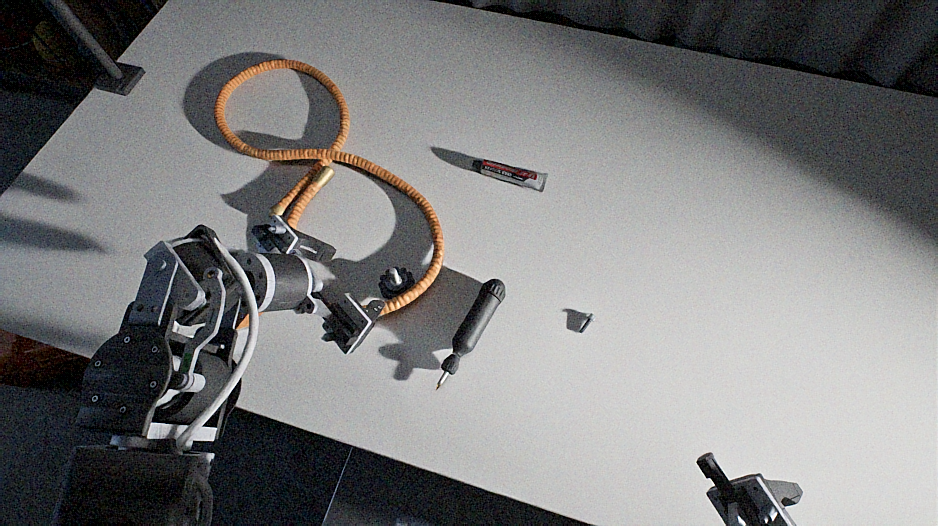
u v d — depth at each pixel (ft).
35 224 2.358
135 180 2.466
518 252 2.265
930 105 2.629
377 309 1.736
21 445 4.220
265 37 2.914
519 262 2.242
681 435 1.905
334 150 2.415
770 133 2.557
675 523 1.773
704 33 2.762
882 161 2.470
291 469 4.114
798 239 2.280
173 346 1.243
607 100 2.668
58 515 1.016
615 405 1.958
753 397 1.966
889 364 2.019
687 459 1.867
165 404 1.170
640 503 1.803
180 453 1.110
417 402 1.971
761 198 2.381
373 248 2.282
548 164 2.483
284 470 4.111
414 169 2.478
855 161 2.472
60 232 2.337
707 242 2.277
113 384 1.088
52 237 2.325
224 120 2.588
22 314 2.155
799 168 2.457
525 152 2.518
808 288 2.171
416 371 2.026
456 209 2.371
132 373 1.092
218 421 1.296
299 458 4.151
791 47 2.728
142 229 2.339
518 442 1.900
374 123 2.614
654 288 2.178
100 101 2.703
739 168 2.460
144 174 2.482
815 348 2.052
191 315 1.262
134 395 1.072
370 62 2.814
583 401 1.966
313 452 4.171
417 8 3.014
